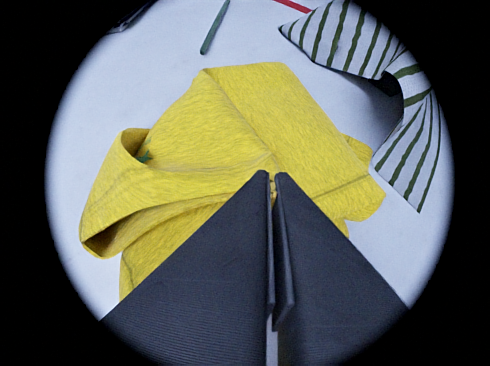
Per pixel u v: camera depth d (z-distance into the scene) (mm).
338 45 183
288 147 134
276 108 146
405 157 175
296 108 145
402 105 203
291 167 129
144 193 84
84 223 89
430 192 166
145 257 88
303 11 255
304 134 136
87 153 147
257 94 155
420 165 174
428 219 155
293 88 159
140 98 171
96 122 158
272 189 60
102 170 100
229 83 157
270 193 61
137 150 124
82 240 83
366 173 127
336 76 205
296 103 148
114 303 112
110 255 91
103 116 161
